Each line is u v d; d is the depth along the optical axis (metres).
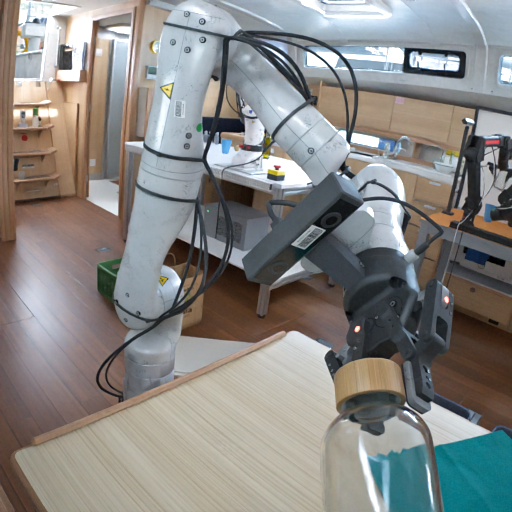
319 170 0.538
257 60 0.560
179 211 0.604
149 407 0.638
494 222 2.326
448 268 2.866
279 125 0.531
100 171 5.280
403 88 3.237
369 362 0.284
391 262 0.388
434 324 0.306
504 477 0.546
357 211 0.390
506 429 1.086
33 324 2.061
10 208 2.986
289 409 0.677
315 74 3.744
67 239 3.244
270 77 0.552
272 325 2.412
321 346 0.876
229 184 3.969
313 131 0.524
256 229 2.834
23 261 2.750
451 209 2.488
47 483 0.464
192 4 0.482
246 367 0.776
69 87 4.292
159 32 3.408
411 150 3.559
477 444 0.619
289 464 0.562
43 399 1.567
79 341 1.995
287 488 0.520
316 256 0.382
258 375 0.757
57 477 0.477
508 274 2.522
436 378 2.059
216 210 2.913
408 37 2.865
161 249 0.619
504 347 2.424
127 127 3.550
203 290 0.676
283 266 0.384
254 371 0.767
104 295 2.444
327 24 3.173
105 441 0.554
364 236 0.404
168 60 0.514
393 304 0.360
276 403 0.689
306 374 0.776
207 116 4.123
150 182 0.578
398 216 0.491
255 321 2.431
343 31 3.198
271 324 2.421
